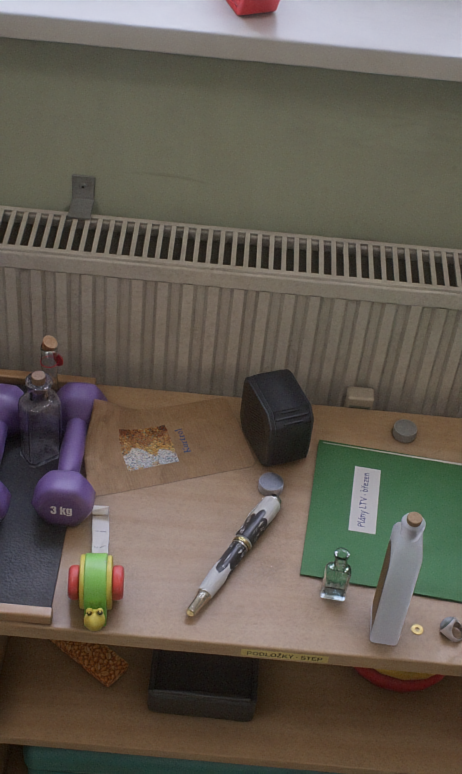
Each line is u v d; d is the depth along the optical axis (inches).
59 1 58.15
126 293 64.64
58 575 58.16
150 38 57.59
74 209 65.41
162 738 64.39
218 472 63.54
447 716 66.67
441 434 66.84
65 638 56.51
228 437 65.27
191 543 60.15
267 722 65.55
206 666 65.43
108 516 60.73
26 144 64.15
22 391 63.54
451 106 61.29
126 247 64.65
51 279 64.26
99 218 65.24
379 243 65.58
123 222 65.17
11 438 64.01
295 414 61.83
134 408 66.43
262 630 56.85
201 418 66.22
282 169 64.37
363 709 66.57
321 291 63.60
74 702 65.50
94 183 65.61
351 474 64.00
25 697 65.48
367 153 63.43
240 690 64.55
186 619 56.95
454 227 66.34
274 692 66.89
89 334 66.46
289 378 63.31
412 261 65.71
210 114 62.33
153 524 60.81
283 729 65.32
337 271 64.60
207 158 64.15
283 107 61.83
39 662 67.08
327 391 68.45
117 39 57.71
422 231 66.64
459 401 68.58
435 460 65.23
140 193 65.90
